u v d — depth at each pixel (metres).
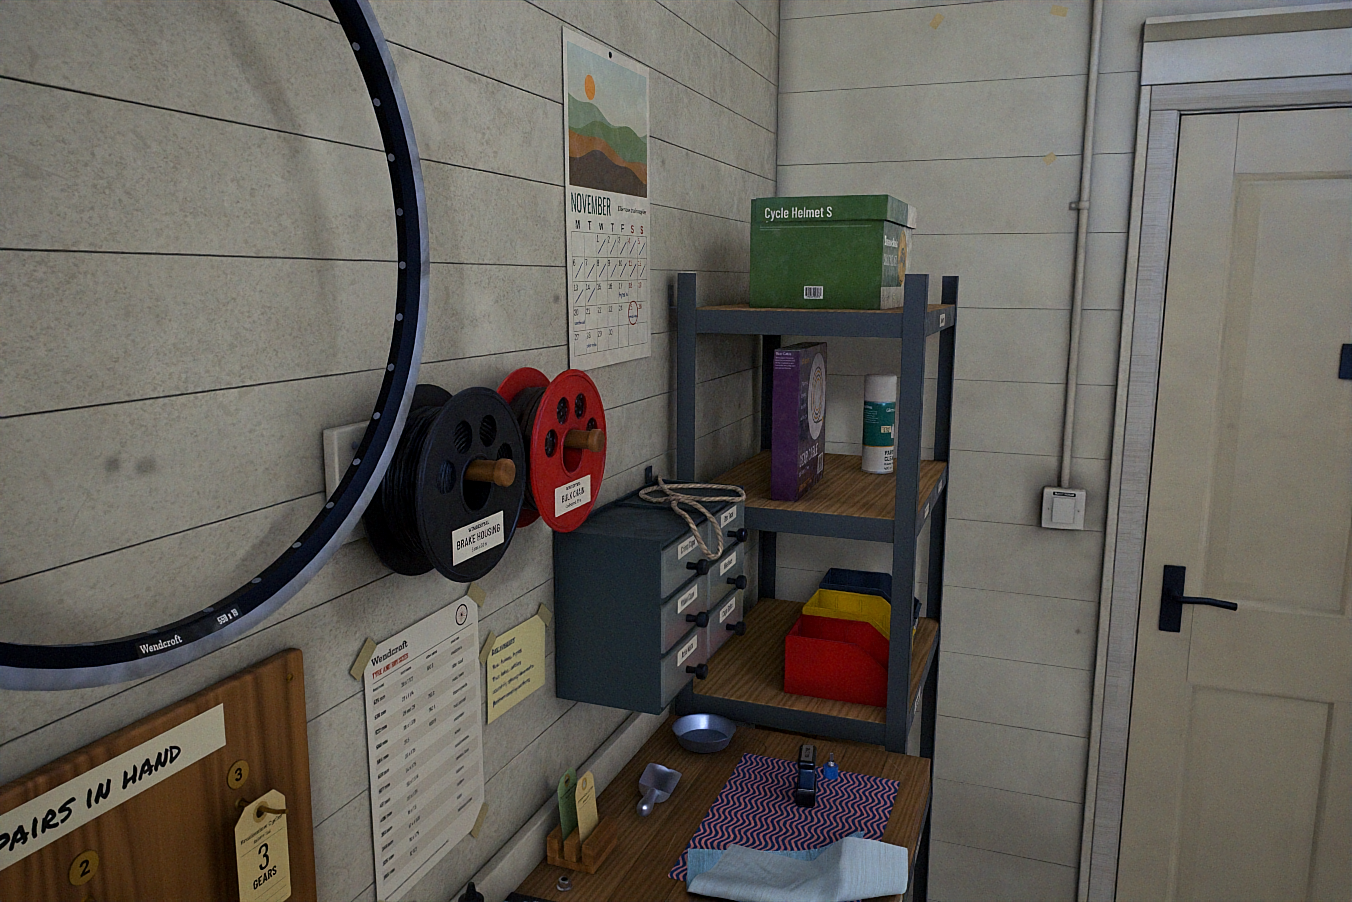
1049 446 2.189
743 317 1.660
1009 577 2.262
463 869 1.191
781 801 1.498
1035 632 2.260
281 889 0.838
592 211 1.406
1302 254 1.971
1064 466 2.166
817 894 1.242
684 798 1.507
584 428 1.199
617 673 1.351
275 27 0.826
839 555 2.398
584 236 1.387
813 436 1.839
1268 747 2.127
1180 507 2.115
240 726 0.813
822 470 1.944
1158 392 2.097
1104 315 2.110
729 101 1.959
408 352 0.861
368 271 0.958
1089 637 2.219
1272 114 1.951
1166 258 2.052
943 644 2.340
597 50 1.390
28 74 0.632
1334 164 1.927
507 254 1.199
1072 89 2.067
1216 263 2.023
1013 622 2.274
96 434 0.693
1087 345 2.130
